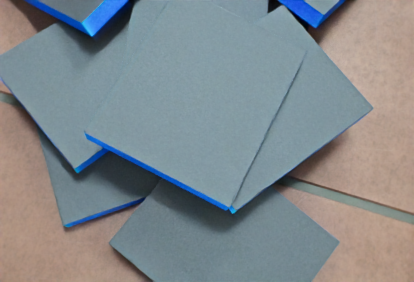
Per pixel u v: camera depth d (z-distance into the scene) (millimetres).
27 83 324
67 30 340
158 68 296
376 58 376
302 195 344
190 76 296
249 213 316
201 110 290
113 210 334
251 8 348
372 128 359
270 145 301
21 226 334
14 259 328
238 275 309
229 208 296
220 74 299
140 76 292
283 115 309
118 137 279
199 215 314
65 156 311
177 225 312
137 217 312
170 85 293
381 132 358
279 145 302
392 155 353
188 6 312
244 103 294
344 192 345
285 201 319
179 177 275
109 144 277
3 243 331
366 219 339
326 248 315
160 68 296
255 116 292
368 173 349
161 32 304
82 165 316
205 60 301
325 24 383
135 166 334
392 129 359
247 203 318
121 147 277
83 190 329
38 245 331
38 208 338
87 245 331
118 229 335
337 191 346
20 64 328
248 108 294
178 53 300
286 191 344
